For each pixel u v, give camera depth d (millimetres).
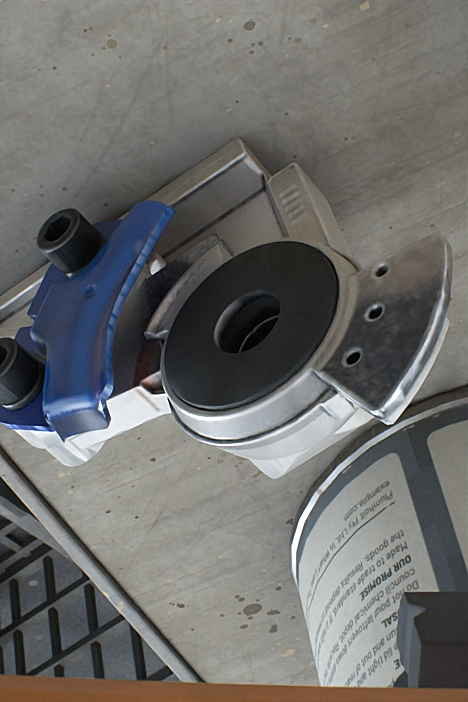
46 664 1455
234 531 447
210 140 360
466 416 415
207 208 362
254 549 453
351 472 424
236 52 345
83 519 434
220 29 341
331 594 415
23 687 109
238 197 362
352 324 306
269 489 437
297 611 474
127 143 357
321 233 337
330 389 308
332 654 409
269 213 356
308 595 432
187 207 361
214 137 359
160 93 349
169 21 338
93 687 110
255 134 360
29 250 372
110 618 1652
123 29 337
